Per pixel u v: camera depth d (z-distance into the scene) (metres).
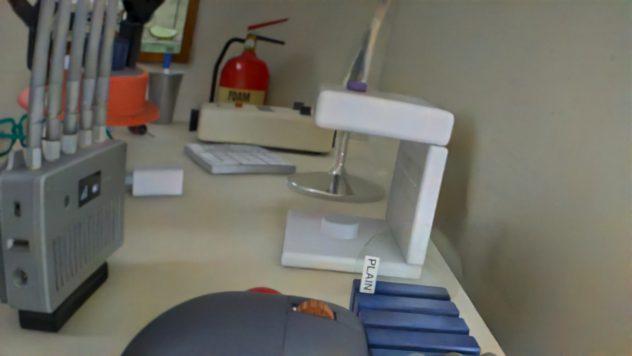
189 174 0.574
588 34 0.423
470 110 0.699
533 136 0.513
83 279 0.269
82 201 0.250
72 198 0.236
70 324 0.253
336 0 1.400
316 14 1.402
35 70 0.183
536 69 0.515
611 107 0.389
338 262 0.407
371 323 0.286
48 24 0.177
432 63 0.933
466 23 0.757
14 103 1.157
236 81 1.286
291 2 1.358
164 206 0.457
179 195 0.496
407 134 0.378
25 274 0.222
